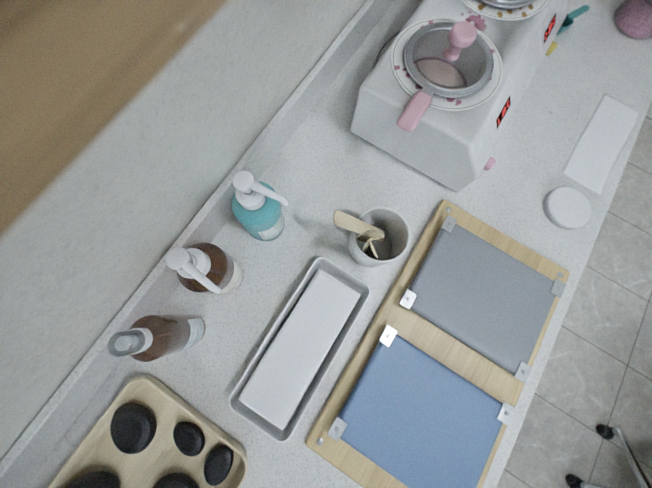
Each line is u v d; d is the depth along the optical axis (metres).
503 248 0.436
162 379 0.390
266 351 0.384
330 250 0.440
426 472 0.348
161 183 0.290
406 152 0.443
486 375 0.391
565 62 0.540
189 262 0.272
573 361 1.263
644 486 1.056
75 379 0.325
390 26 0.550
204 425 0.352
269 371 0.378
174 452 0.367
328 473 0.369
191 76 0.248
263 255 0.435
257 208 0.334
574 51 0.547
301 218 0.451
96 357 0.334
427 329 0.404
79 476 0.344
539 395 1.226
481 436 0.359
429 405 0.366
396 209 0.459
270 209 0.345
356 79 0.518
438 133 0.374
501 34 0.405
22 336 0.243
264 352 0.397
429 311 0.394
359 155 0.481
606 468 1.166
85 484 0.333
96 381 0.365
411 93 0.376
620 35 0.559
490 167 0.436
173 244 0.365
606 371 1.257
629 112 0.515
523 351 0.385
